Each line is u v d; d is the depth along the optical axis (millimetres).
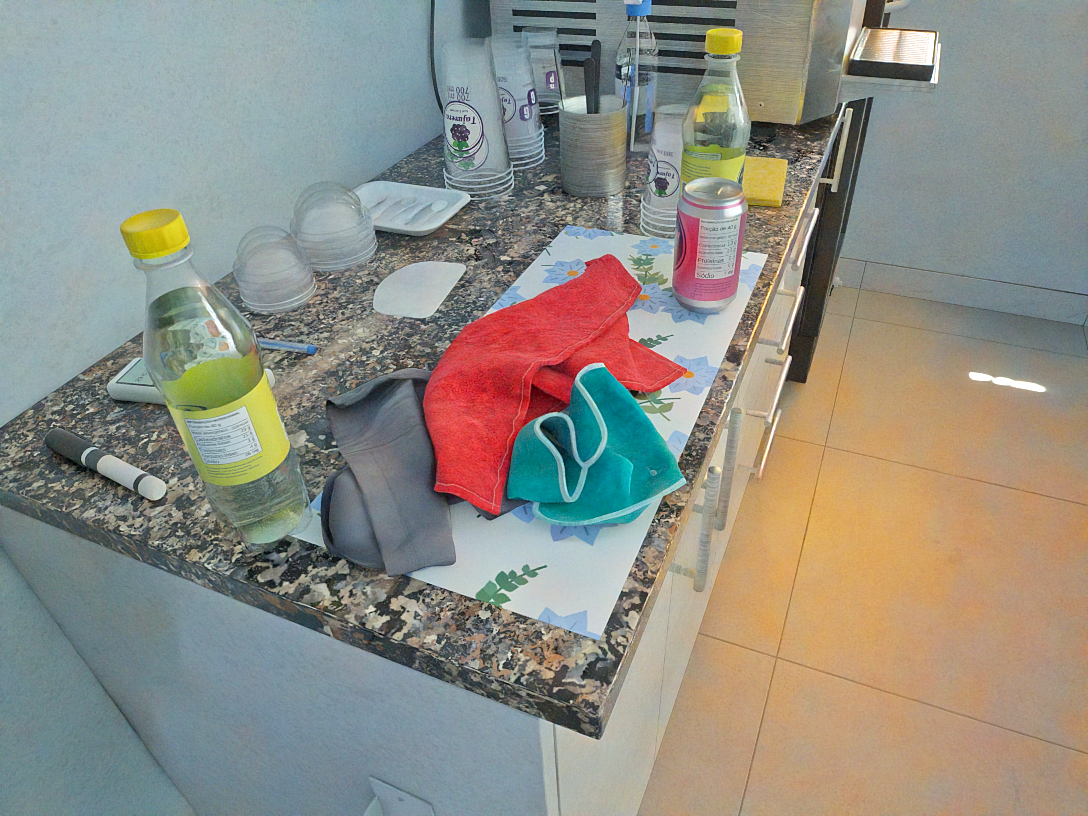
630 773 922
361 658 520
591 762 664
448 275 857
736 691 1403
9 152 635
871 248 2431
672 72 1146
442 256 899
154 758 954
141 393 684
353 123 1045
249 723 706
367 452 596
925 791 1241
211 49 802
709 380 683
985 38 1979
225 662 635
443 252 907
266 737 710
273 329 787
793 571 1615
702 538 745
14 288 666
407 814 667
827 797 1243
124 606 657
